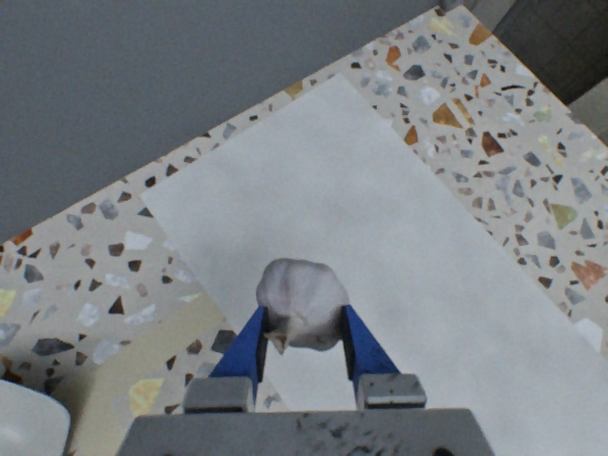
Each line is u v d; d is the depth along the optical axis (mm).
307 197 366
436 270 356
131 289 324
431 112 422
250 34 299
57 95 233
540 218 392
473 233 373
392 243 360
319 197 367
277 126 388
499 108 435
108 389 297
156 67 265
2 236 315
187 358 311
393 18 430
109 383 298
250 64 332
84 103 252
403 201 376
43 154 267
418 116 418
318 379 313
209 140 379
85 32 210
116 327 312
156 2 223
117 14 213
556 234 388
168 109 313
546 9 1002
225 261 336
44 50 204
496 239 379
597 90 613
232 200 356
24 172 270
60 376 296
